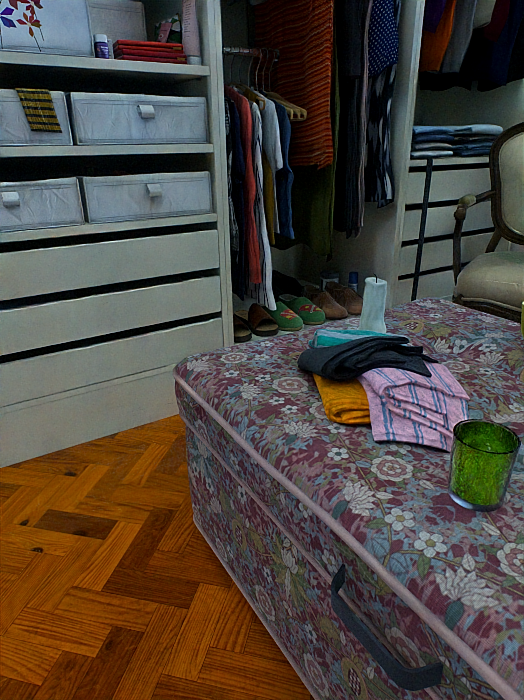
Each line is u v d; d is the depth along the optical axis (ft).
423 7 5.175
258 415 2.389
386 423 2.142
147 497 3.984
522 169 5.910
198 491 3.173
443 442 2.152
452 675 1.424
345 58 5.055
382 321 3.269
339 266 7.093
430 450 2.139
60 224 4.017
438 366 2.554
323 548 1.907
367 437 2.154
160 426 4.981
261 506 2.329
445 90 7.736
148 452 4.564
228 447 2.503
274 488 2.156
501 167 6.024
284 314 5.837
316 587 2.097
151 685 2.601
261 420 2.352
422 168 8.205
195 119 4.320
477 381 2.643
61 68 3.730
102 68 3.783
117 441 4.740
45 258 3.998
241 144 4.869
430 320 3.574
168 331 4.813
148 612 3.006
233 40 6.136
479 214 6.801
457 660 1.397
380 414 2.172
